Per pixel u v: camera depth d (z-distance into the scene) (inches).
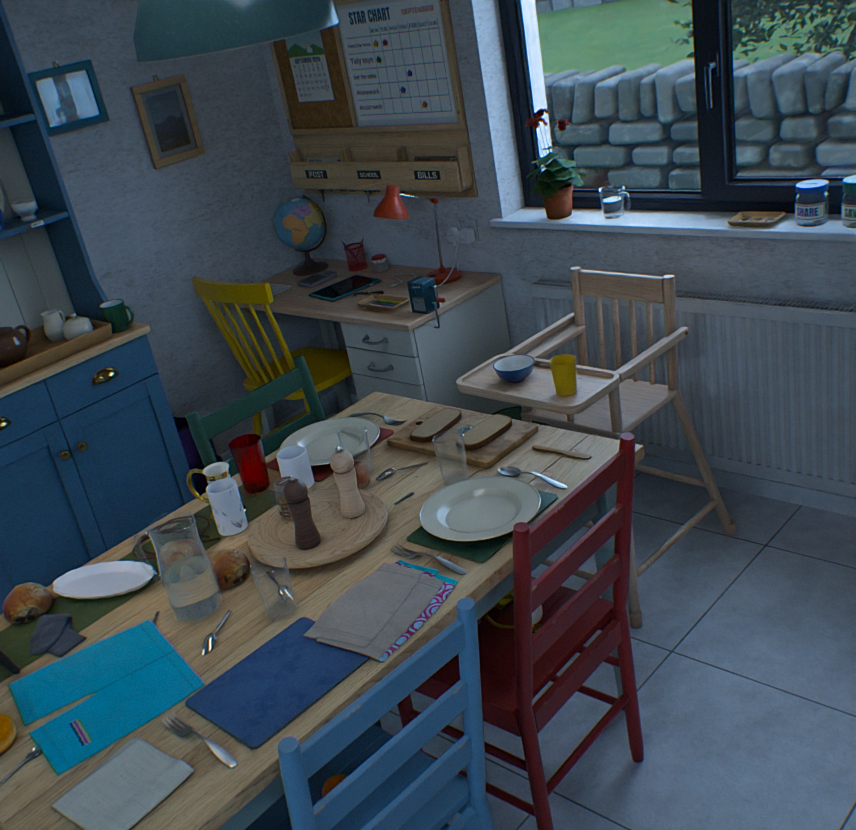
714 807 94.12
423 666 64.91
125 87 149.87
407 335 140.73
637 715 97.79
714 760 99.03
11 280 140.70
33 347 137.54
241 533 93.50
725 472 141.26
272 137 170.78
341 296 154.96
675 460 146.38
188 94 156.91
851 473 125.02
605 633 91.71
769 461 131.92
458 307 146.78
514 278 151.90
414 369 142.87
